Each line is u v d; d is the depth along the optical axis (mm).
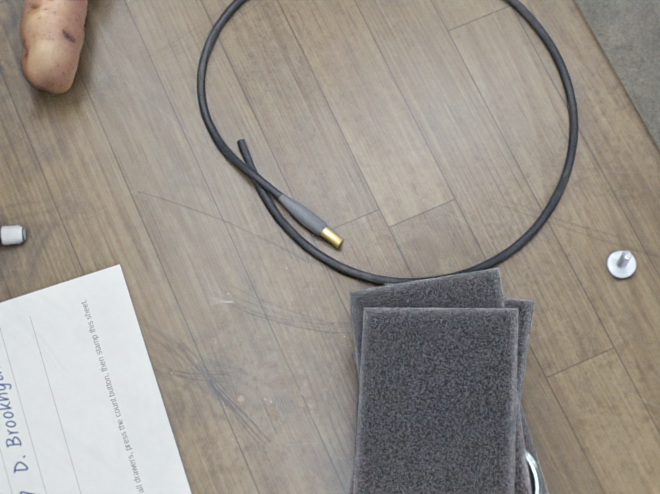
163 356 807
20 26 839
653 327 809
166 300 817
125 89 861
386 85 859
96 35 872
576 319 811
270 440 790
